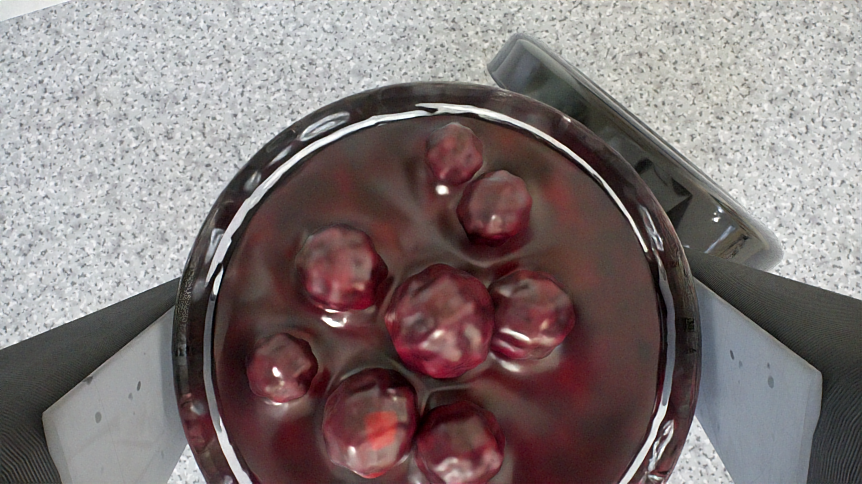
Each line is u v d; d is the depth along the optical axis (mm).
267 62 171
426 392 84
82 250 165
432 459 77
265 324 86
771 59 168
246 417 85
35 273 165
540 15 171
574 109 103
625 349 85
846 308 68
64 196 167
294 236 88
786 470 62
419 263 87
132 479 71
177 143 169
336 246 81
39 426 59
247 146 168
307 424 84
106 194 167
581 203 88
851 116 166
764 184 164
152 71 172
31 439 58
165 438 79
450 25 171
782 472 62
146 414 75
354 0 173
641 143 99
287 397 83
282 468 84
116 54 172
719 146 165
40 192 168
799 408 59
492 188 83
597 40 170
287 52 171
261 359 81
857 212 162
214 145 168
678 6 171
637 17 171
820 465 57
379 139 90
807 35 169
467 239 86
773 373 63
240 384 85
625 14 171
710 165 165
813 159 164
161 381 79
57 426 58
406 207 89
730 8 170
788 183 163
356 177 90
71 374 66
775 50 168
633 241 87
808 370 57
